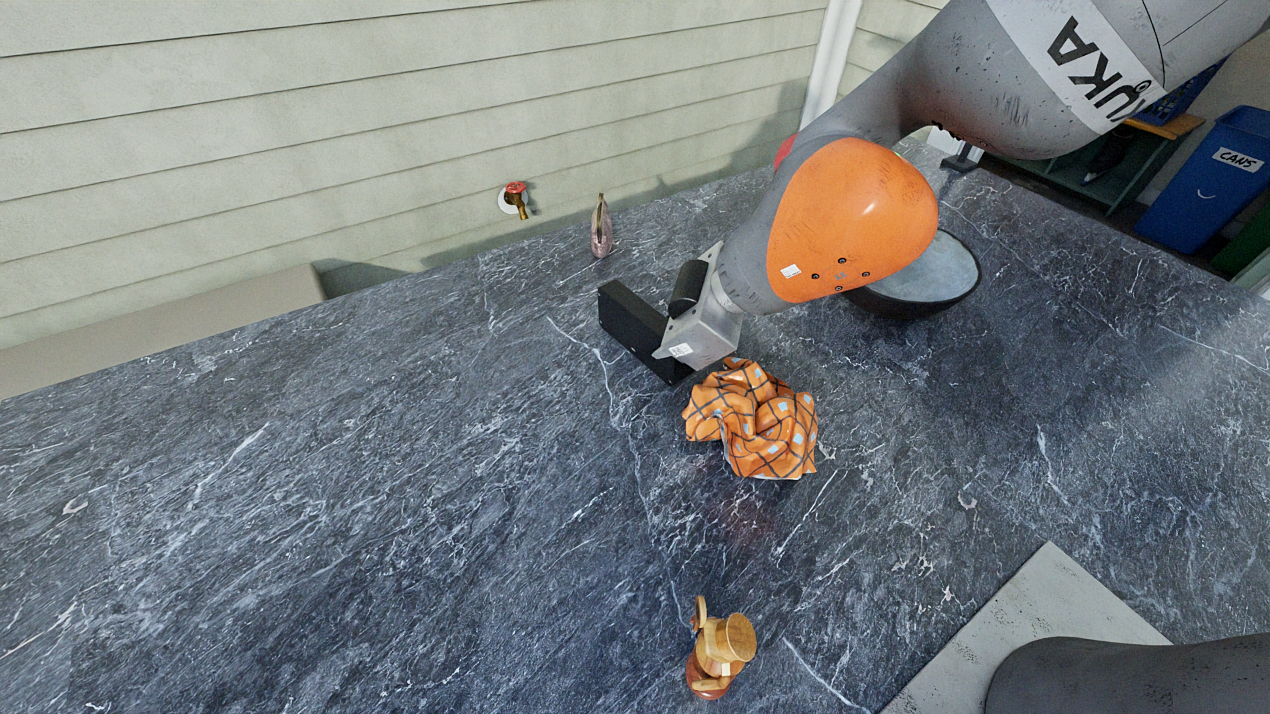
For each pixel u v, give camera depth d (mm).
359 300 784
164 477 568
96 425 611
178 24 937
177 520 535
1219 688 299
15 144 919
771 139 2069
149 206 1080
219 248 1201
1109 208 2724
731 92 1792
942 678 456
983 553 546
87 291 1109
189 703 428
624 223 965
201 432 610
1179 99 2319
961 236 982
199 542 520
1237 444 661
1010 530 566
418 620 478
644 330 660
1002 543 555
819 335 772
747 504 574
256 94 1067
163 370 673
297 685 439
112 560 504
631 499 573
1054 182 2884
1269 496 609
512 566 516
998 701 432
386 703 433
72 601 478
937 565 535
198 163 1084
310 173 1211
